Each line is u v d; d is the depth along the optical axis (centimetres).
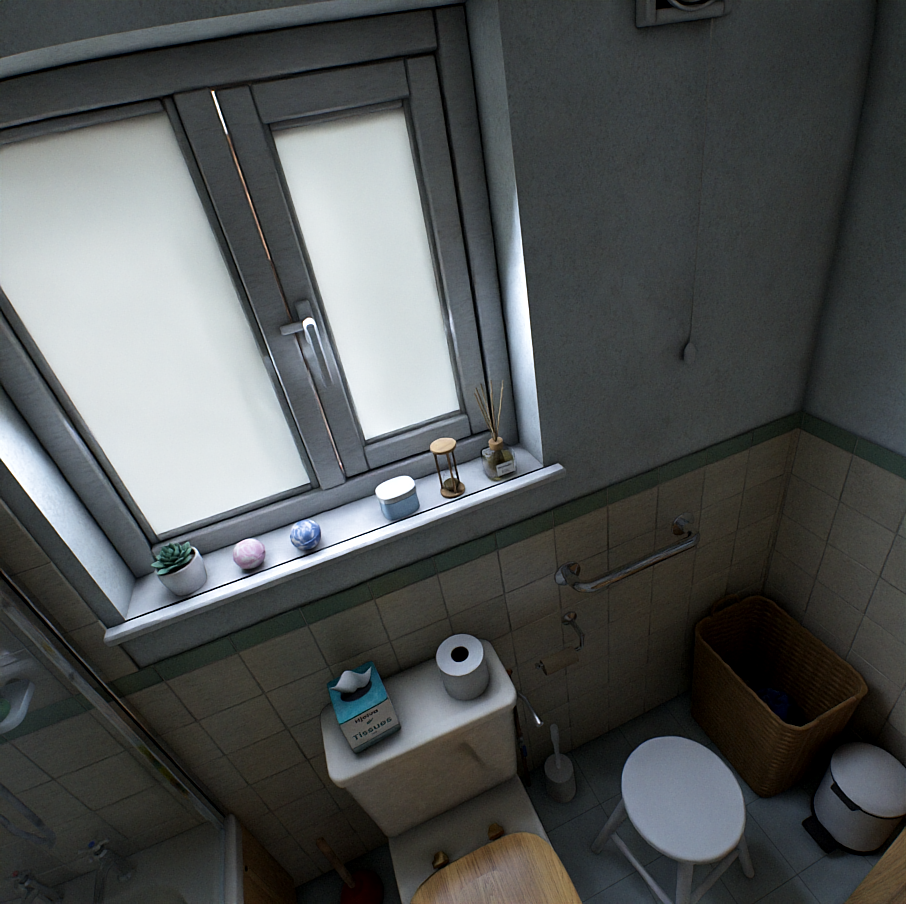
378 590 114.9
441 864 123.5
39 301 81.2
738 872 146.2
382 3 72.2
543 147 84.2
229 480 106.7
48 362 85.5
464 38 83.2
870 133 102.7
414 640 126.7
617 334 106.9
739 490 146.2
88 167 75.8
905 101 95.0
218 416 99.9
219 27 67.5
